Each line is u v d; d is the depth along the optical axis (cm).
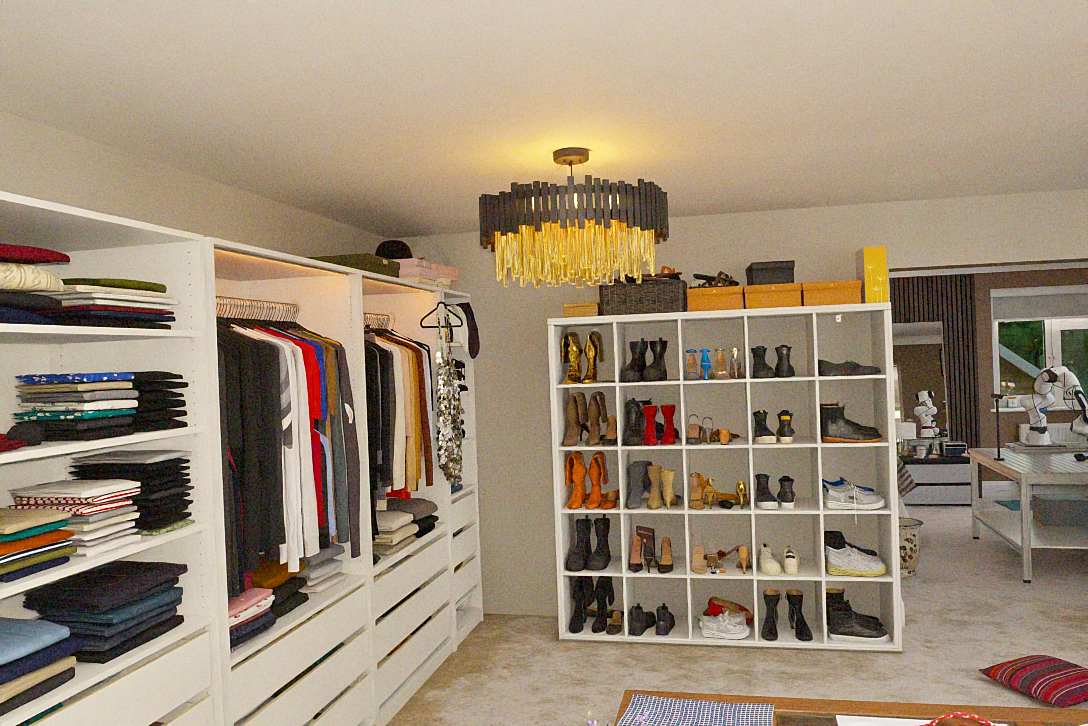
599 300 474.1
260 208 362.3
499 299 487.8
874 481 440.5
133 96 223.9
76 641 184.3
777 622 431.2
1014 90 247.6
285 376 272.5
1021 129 294.1
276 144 279.6
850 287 405.1
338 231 436.4
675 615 465.5
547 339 481.3
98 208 266.1
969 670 374.1
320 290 334.0
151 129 255.5
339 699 304.2
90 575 214.8
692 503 427.8
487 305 489.6
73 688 179.0
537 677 389.1
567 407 451.6
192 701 231.5
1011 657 386.8
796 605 427.6
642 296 429.6
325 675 293.1
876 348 423.1
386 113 250.1
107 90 218.0
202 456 229.9
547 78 224.2
